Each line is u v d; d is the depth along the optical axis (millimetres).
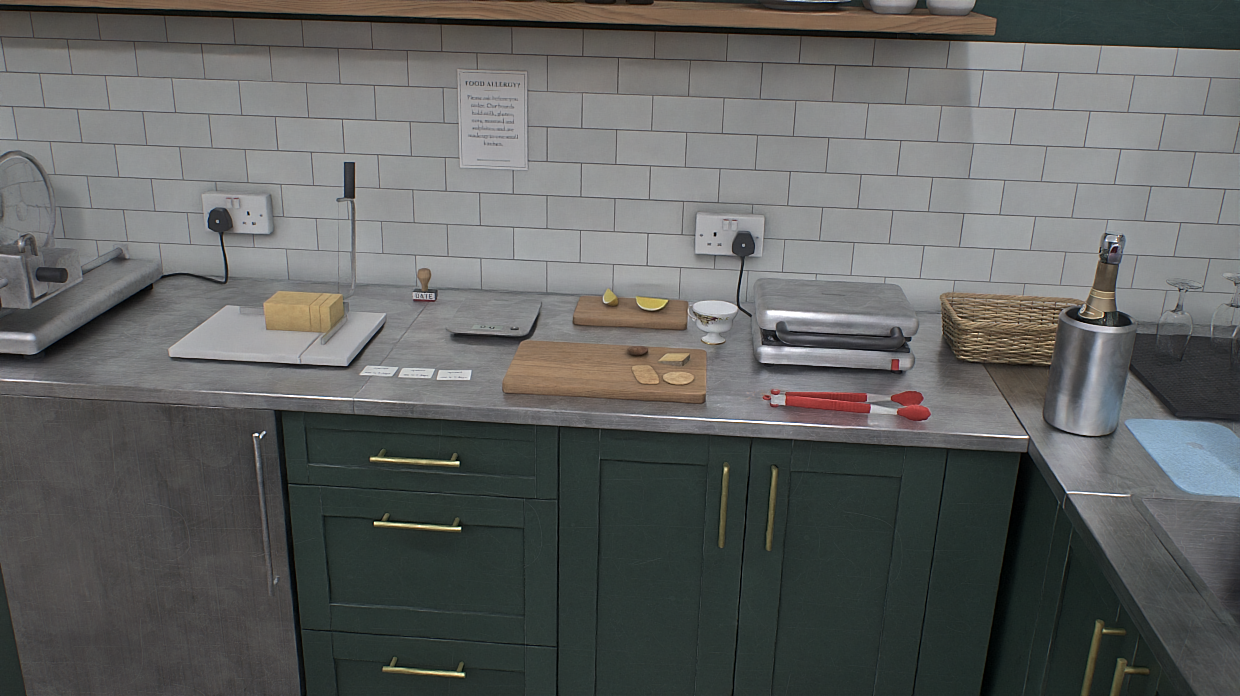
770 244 2372
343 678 2121
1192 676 1207
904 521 1896
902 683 2011
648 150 2324
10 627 2135
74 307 2104
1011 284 2359
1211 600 1348
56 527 2032
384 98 2332
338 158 2385
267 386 1911
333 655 2095
